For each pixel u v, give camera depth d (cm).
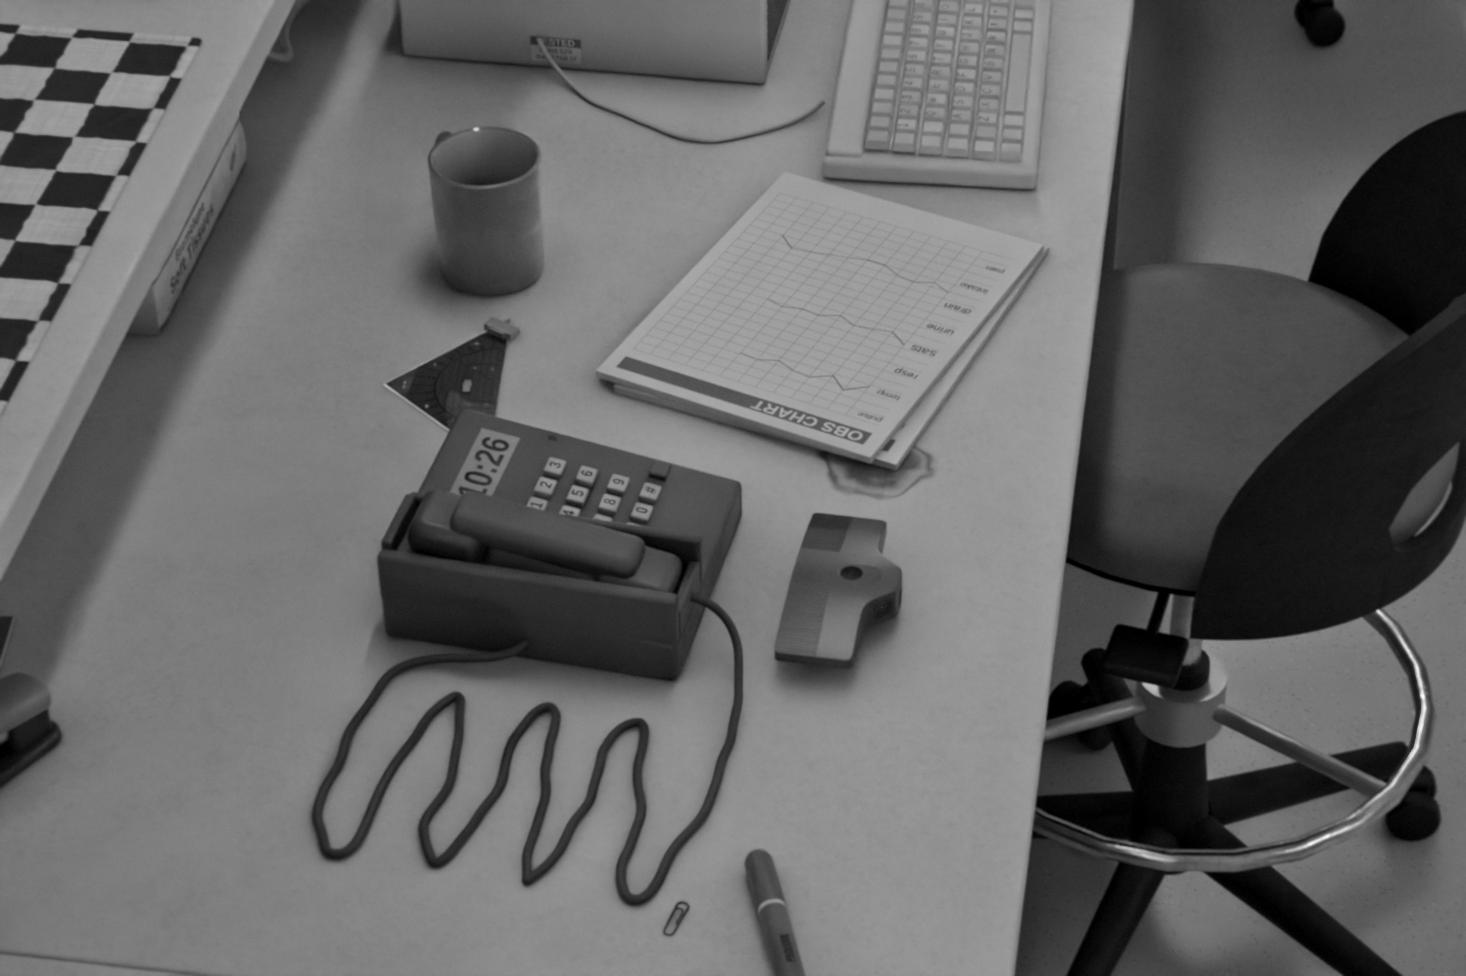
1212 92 410.0
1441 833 308.4
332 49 265.5
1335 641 329.6
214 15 220.8
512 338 233.9
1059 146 253.2
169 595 213.0
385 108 258.5
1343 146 400.1
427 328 235.6
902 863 193.4
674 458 223.6
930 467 222.5
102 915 190.8
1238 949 297.2
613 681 206.1
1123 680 310.9
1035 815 271.9
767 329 233.0
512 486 213.3
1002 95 255.6
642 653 204.9
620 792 198.3
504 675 206.6
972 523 217.8
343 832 195.9
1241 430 258.5
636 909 190.7
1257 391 262.4
